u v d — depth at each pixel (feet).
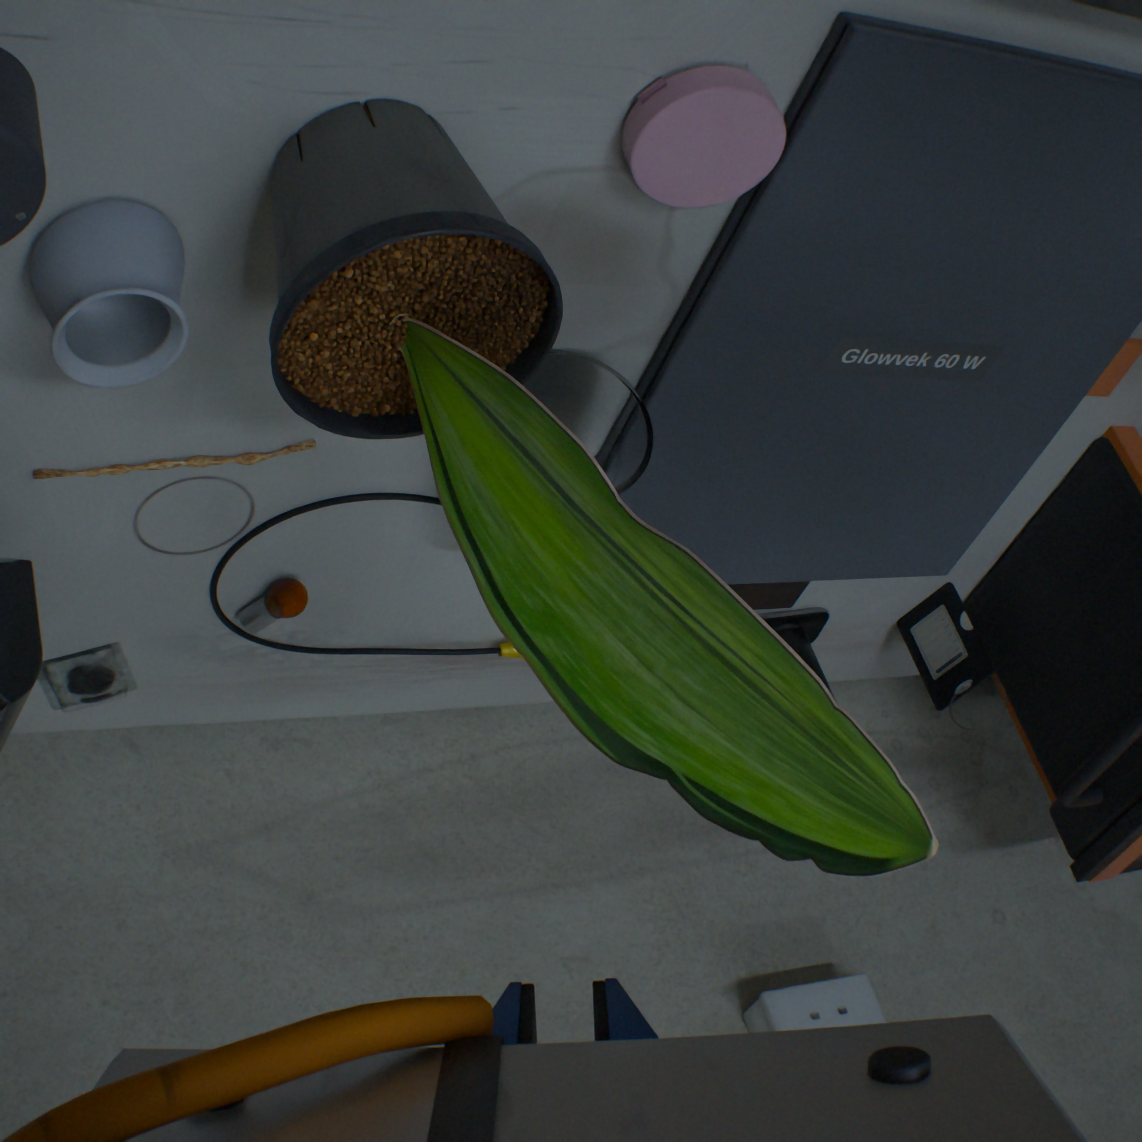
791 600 3.753
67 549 2.961
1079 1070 3.899
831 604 3.960
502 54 2.373
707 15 2.422
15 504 2.821
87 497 2.867
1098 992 4.073
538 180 2.599
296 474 2.995
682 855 3.906
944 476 3.540
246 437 2.874
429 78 2.369
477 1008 0.564
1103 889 4.298
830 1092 0.499
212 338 2.658
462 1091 0.508
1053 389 3.403
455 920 3.590
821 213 2.766
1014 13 2.618
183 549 3.066
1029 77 2.640
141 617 3.191
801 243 2.812
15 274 2.414
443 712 3.922
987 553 3.997
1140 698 3.602
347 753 3.759
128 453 2.812
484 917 3.620
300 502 3.062
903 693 4.484
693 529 3.406
